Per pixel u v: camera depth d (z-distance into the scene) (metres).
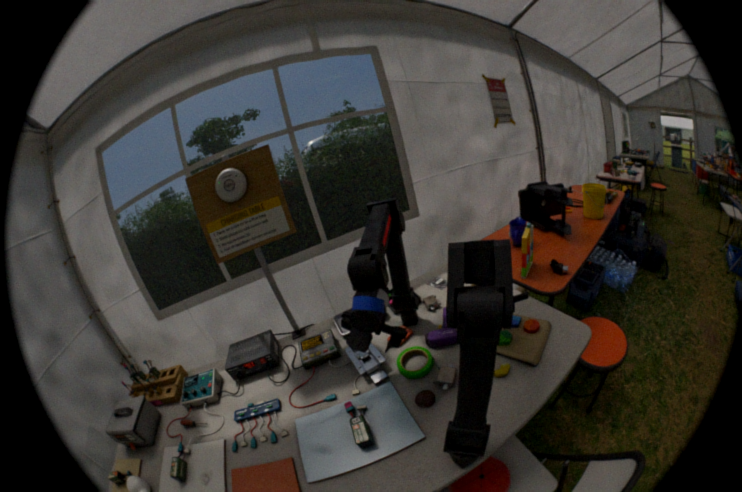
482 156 1.135
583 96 1.664
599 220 0.959
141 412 0.347
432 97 0.931
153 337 0.654
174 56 0.453
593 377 0.753
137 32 0.279
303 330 0.868
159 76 0.450
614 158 2.010
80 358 0.276
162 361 0.685
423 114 0.938
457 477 0.274
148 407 0.396
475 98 1.033
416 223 1.058
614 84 2.131
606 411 0.532
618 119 2.782
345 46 0.725
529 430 0.705
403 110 0.896
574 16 0.765
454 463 0.304
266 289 0.850
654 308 0.789
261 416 0.497
